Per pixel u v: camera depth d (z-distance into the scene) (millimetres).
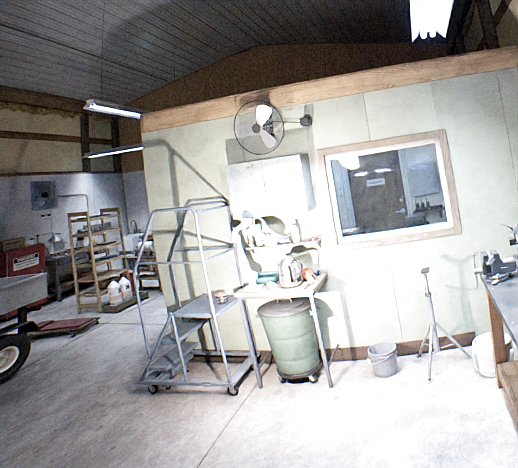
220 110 3551
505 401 2173
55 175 6437
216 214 3427
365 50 8524
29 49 5021
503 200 3279
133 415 2380
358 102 3474
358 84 3493
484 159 3337
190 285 3350
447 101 3424
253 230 2964
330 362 2849
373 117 3448
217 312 2722
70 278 6073
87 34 5371
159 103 8718
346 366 3051
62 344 3759
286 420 2260
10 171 5645
